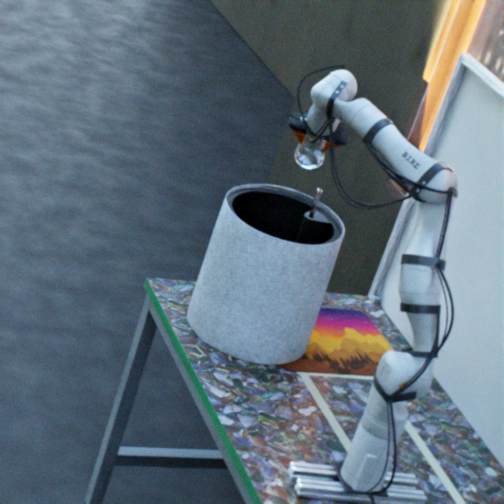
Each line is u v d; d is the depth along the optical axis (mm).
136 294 5329
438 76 4187
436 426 3480
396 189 4277
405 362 2972
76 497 4147
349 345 3731
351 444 3098
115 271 5449
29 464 4230
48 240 5536
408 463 3299
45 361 4756
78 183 6072
